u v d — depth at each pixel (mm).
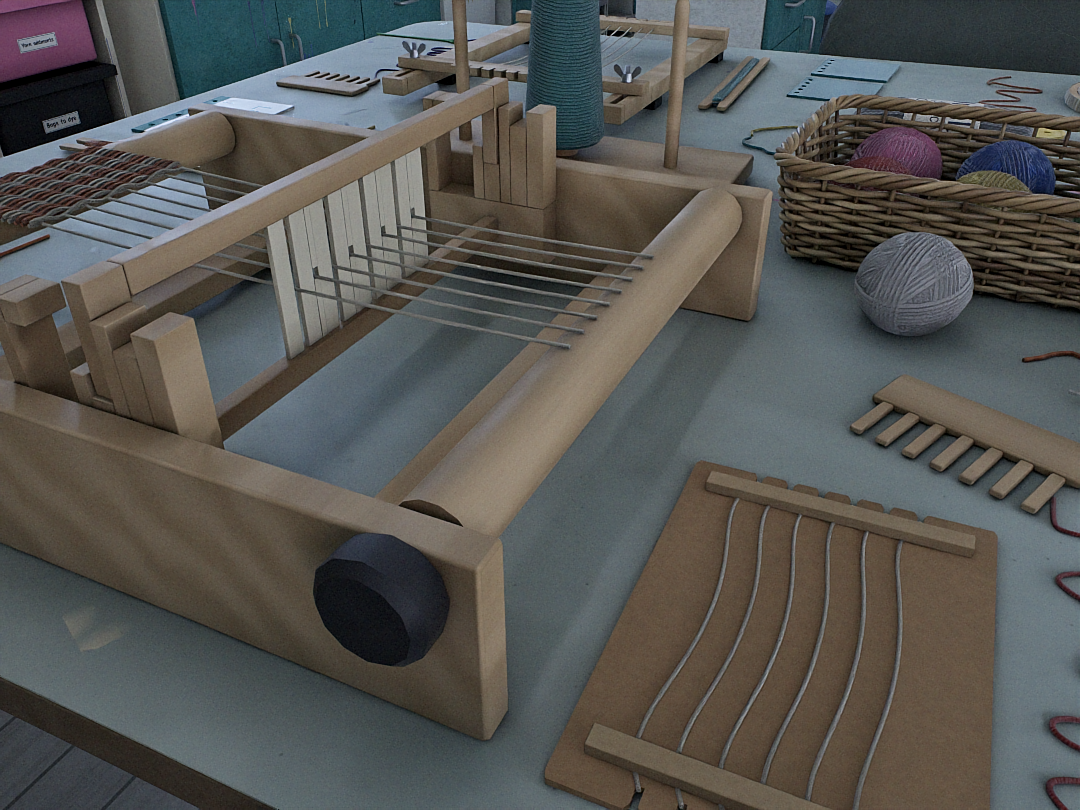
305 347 471
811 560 408
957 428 490
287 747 332
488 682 317
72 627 381
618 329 419
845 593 391
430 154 622
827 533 422
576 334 409
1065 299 604
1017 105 1025
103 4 2147
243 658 367
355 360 563
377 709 345
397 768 324
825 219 646
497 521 325
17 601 394
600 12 4268
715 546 416
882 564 406
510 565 410
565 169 606
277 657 367
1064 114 994
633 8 4567
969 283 555
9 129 1919
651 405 520
